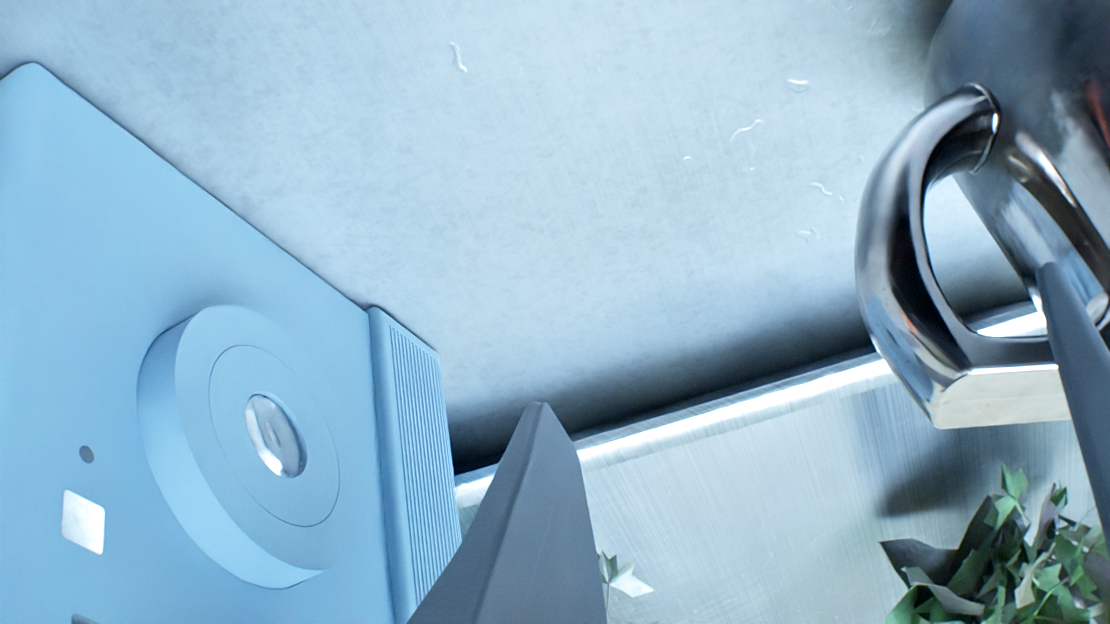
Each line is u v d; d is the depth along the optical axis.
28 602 0.184
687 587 0.438
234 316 0.245
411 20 0.248
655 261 0.310
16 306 0.209
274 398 0.245
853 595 0.460
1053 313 0.161
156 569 0.210
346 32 0.248
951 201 0.308
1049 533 0.419
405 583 0.265
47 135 0.234
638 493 0.387
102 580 0.198
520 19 0.251
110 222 0.239
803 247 0.313
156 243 0.249
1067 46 0.223
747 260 0.314
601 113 0.273
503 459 0.191
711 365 0.345
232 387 0.234
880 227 0.214
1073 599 0.386
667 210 0.297
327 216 0.285
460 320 0.317
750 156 0.288
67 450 0.204
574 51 0.259
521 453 0.190
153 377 0.225
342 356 0.289
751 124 0.280
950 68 0.244
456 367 0.331
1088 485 0.422
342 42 0.250
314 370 0.260
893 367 0.206
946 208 0.309
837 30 0.263
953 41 0.244
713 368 0.346
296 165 0.272
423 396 0.306
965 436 0.388
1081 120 0.218
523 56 0.258
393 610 0.262
